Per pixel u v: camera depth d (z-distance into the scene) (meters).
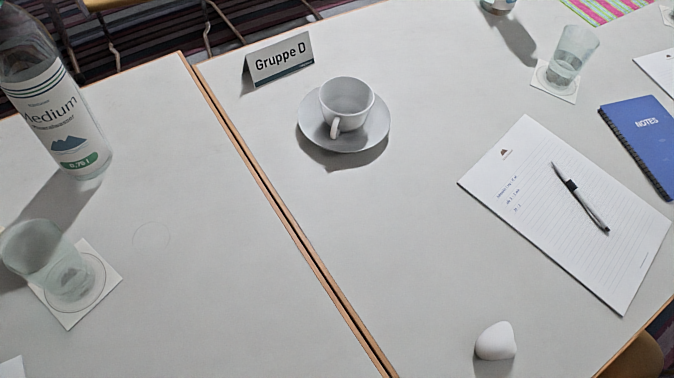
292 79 0.745
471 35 0.849
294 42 0.729
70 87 0.498
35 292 0.515
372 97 0.645
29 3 1.996
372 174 0.649
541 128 0.719
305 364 0.499
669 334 1.298
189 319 0.517
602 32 0.903
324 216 0.606
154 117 0.682
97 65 1.778
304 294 0.545
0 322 0.493
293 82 0.741
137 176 0.621
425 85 0.759
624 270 0.583
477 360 0.512
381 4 0.883
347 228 0.599
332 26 0.831
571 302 0.559
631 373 0.774
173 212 0.594
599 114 0.758
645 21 0.948
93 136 0.565
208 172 0.632
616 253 0.598
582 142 0.716
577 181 0.663
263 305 0.534
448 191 0.642
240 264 0.560
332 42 0.805
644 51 0.881
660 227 0.627
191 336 0.506
